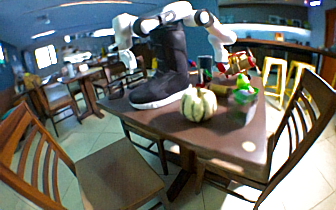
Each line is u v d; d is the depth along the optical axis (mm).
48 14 2467
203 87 685
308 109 360
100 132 1600
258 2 3108
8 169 143
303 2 1910
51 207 213
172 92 544
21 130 292
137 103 497
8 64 1792
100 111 2159
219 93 543
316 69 1228
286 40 3063
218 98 551
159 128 400
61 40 5922
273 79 2992
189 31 1941
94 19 5007
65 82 1336
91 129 1670
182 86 567
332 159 649
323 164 666
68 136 1525
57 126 1769
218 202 733
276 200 612
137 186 491
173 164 1103
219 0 3510
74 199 740
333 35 1344
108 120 1867
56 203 246
